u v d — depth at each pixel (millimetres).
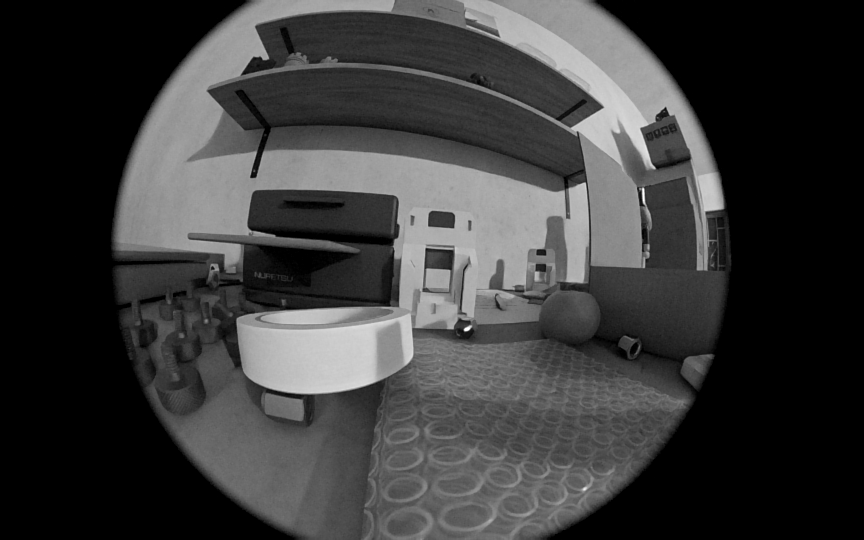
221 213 405
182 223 363
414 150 522
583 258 663
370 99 376
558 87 460
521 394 87
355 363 65
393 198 210
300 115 404
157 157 296
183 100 303
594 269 169
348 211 201
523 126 418
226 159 400
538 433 56
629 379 72
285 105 351
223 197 405
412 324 204
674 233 405
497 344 161
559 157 517
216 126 378
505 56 401
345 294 200
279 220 187
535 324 218
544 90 499
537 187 610
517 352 142
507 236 581
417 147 524
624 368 87
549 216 620
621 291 134
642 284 113
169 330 70
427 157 530
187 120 330
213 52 303
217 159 391
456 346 156
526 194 598
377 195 207
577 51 797
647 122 1085
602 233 183
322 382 57
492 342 166
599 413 56
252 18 327
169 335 54
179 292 133
